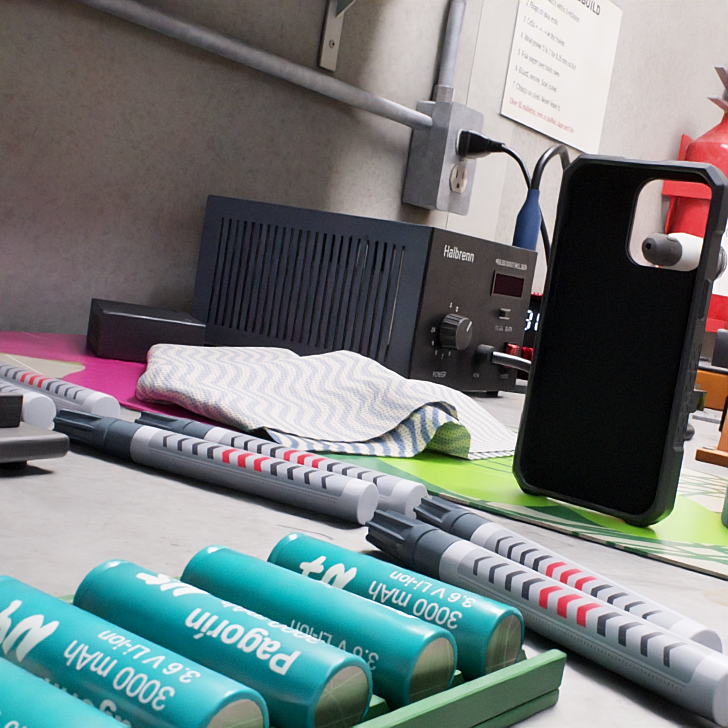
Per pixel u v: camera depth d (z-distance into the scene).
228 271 0.896
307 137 1.078
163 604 0.215
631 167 0.481
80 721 0.155
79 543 0.316
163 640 0.210
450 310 0.839
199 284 0.912
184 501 0.386
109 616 0.219
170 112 0.924
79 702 0.162
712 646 0.282
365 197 1.176
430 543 0.334
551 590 0.296
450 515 0.378
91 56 0.847
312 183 1.098
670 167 0.459
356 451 0.526
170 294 0.963
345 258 0.838
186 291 0.978
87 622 0.192
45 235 0.841
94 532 0.329
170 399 0.557
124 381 0.640
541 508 0.472
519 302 0.932
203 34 0.903
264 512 0.390
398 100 1.194
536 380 0.502
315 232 0.852
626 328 0.480
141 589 0.220
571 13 1.485
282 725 0.194
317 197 1.108
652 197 1.858
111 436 0.432
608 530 0.449
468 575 0.317
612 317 0.484
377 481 0.409
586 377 0.491
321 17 1.063
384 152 1.190
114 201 0.891
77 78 0.839
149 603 0.216
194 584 0.246
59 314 0.866
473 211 1.370
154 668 0.179
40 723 0.154
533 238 1.020
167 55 0.910
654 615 0.290
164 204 0.937
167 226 0.945
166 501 0.382
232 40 0.934
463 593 0.250
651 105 1.782
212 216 0.905
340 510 0.390
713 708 0.250
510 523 0.441
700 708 0.253
